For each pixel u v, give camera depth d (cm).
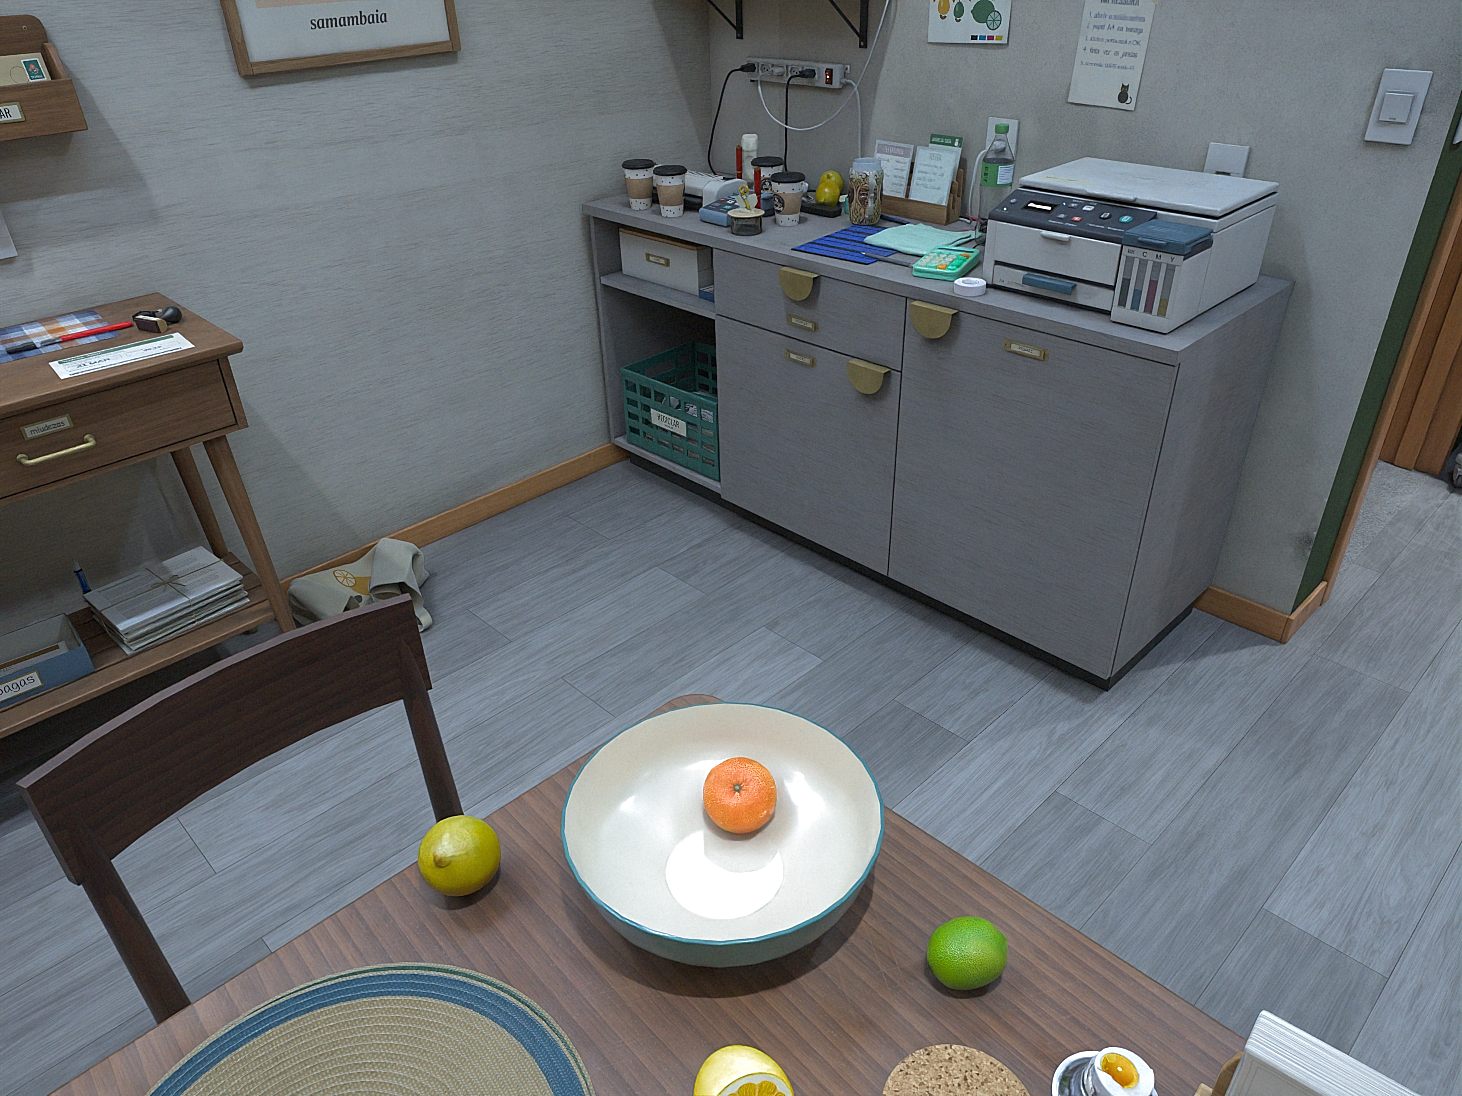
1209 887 172.0
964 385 202.5
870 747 203.1
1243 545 226.3
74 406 167.7
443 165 239.3
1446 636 228.0
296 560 249.9
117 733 93.4
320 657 106.8
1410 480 288.7
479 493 281.4
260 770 202.6
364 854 183.5
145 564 224.7
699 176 259.5
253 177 211.3
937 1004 72.9
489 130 244.2
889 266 213.2
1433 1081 142.9
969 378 201.0
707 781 85.1
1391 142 177.4
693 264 258.4
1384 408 212.7
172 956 166.4
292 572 250.3
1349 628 231.5
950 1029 71.3
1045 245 186.0
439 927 79.7
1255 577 227.2
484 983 75.1
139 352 176.4
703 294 258.8
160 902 175.7
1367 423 209.5
